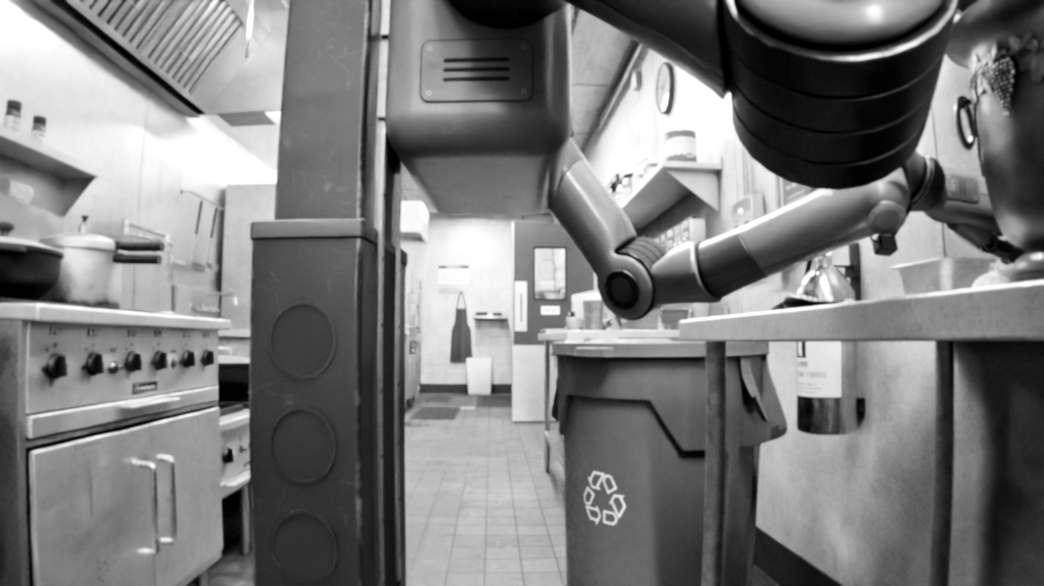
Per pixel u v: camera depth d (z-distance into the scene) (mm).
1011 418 999
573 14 3583
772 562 2029
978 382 1093
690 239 2624
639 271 761
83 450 1146
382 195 570
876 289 1479
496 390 10004
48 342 1062
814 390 1503
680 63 271
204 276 3293
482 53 475
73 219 2103
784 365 2025
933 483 1218
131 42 2251
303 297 507
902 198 553
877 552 1414
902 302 492
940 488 1104
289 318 506
